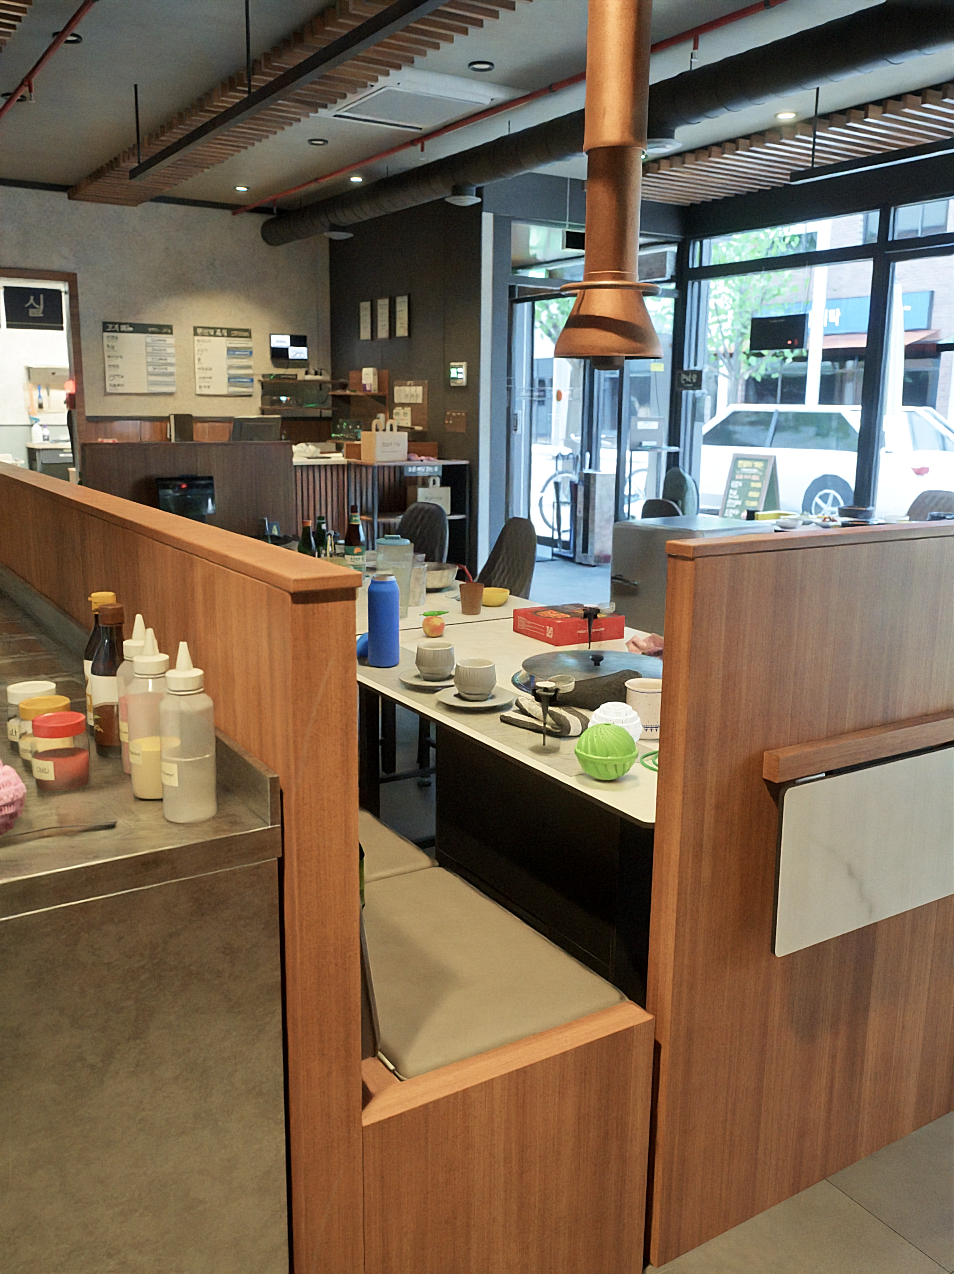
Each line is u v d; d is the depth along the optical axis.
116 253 8.569
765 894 1.696
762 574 1.562
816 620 1.643
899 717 1.797
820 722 1.691
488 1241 1.514
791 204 7.505
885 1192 1.897
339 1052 1.319
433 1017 1.603
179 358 8.977
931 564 1.768
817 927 1.699
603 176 2.160
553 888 2.183
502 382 7.766
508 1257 1.540
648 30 2.119
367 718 2.820
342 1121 1.340
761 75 4.501
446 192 6.772
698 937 1.631
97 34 4.812
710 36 4.730
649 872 2.042
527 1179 1.532
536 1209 1.553
